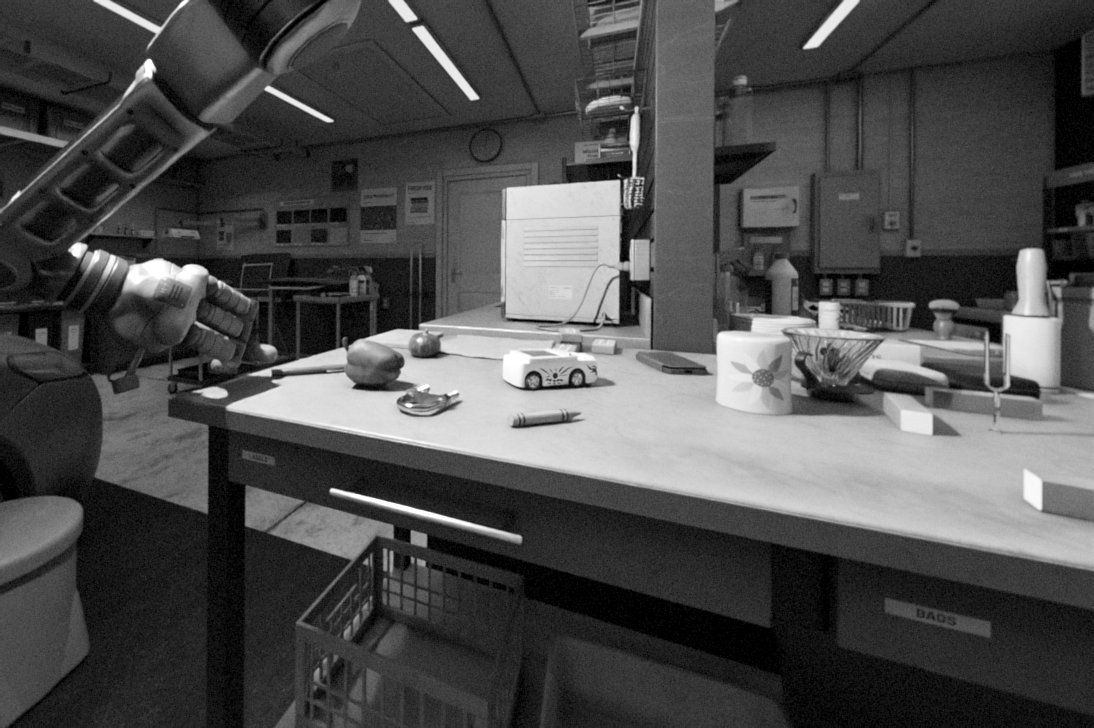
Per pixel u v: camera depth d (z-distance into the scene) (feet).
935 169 9.975
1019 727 2.392
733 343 2.005
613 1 5.736
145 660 3.901
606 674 2.728
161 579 4.913
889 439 1.648
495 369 2.752
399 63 10.088
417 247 15.170
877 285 10.367
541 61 9.941
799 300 4.784
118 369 14.635
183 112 1.407
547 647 3.236
